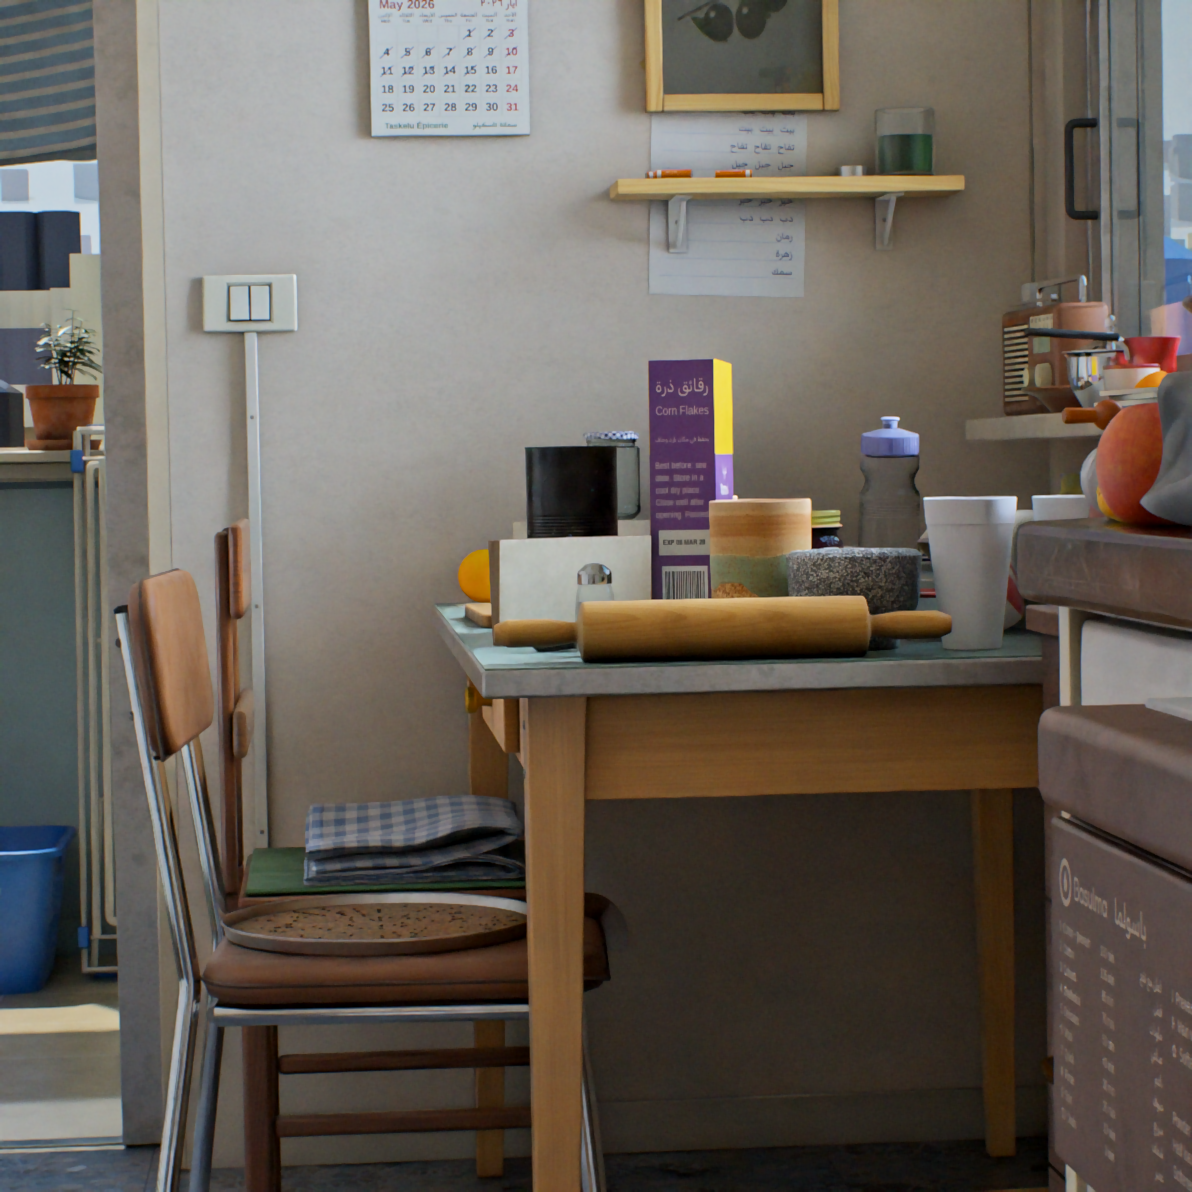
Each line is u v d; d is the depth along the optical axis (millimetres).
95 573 5641
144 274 4015
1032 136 4052
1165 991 911
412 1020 2905
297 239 4031
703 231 4079
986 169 4111
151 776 2905
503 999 2908
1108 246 3961
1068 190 3971
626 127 4065
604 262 4069
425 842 3541
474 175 4049
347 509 4052
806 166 4089
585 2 4053
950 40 4099
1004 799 4016
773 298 4092
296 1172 4038
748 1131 4126
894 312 4108
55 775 5855
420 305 4050
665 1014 4119
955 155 4107
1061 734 1017
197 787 3207
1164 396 1282
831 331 4101
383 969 2887
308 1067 3881
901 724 2830
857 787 2829
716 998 4124
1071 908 1025
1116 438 1376
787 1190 3888
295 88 4023
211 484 4034
